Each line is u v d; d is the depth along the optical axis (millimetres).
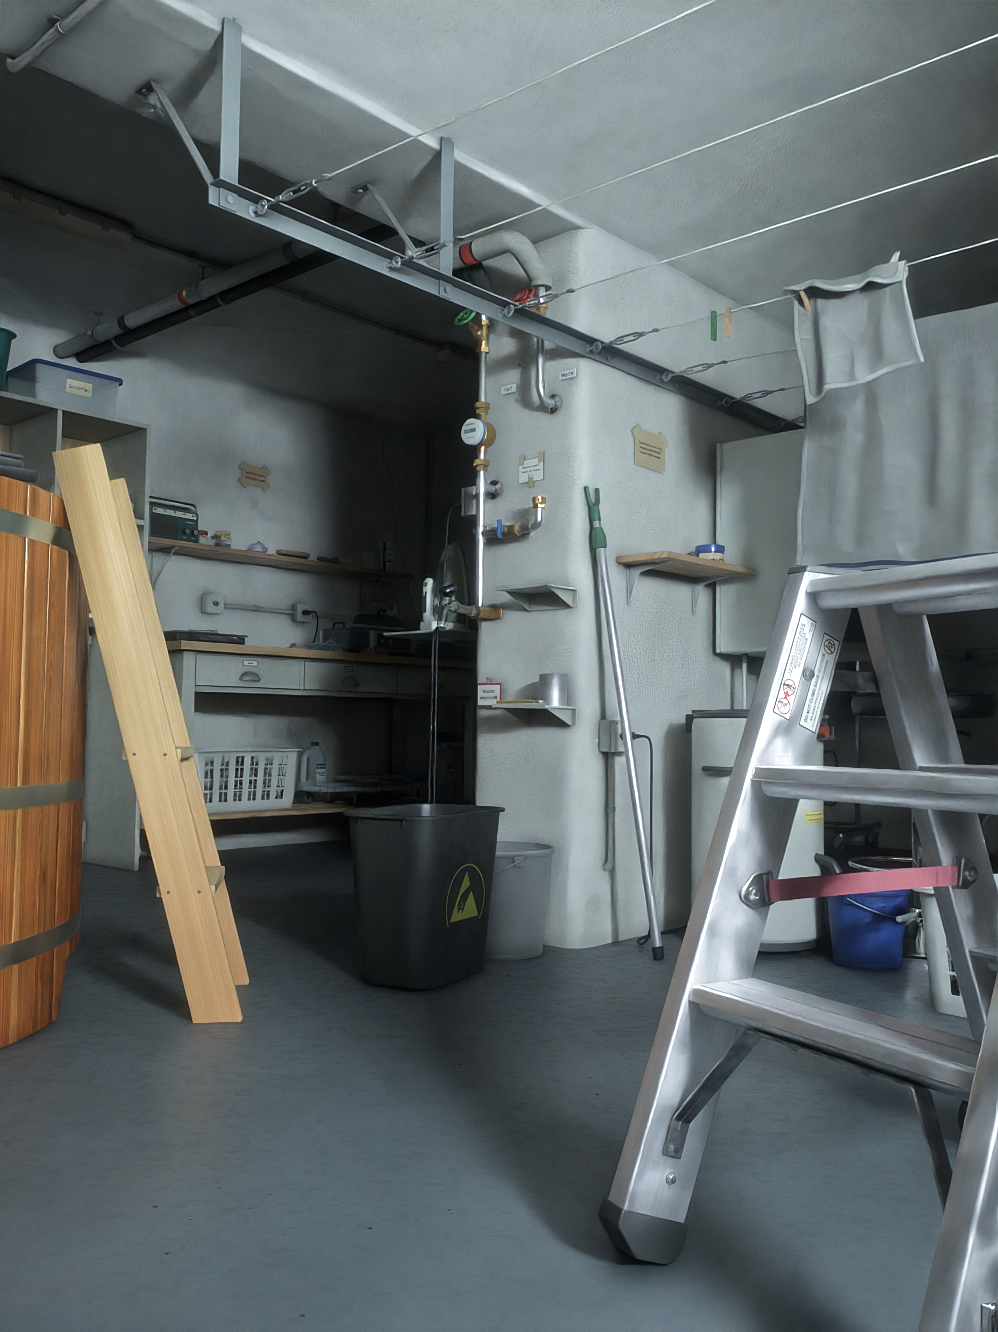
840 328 2563
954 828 1491
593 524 3011
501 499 3193
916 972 2714
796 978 2633
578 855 2978
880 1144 1585
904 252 3589
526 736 3091
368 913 2496
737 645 3392
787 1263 1228
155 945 2928
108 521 2195
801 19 2547
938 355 2712
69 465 2188
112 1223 1306
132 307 4363
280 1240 1268
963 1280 883
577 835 2979
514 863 2778
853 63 2716
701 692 3428
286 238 3731
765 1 2476
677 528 3348
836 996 2460
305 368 5096
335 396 5520
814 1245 1272
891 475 2769
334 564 5398
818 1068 1936
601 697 3054
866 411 2824
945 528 2684
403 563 6027
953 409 2681
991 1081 927
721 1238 1287
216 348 4833
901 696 1449
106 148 3156
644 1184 1214
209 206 3507
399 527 6008
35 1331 1073
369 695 5062
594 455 3055
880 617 1435
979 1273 892
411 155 2671
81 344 4473
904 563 2754
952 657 5100
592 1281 1183
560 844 2998
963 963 1504
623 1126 1643
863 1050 1044
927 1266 1225
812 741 1366
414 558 6086
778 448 3332
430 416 5859
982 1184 900
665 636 3283
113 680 2182
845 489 2851
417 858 2437
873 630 1445
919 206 3361
